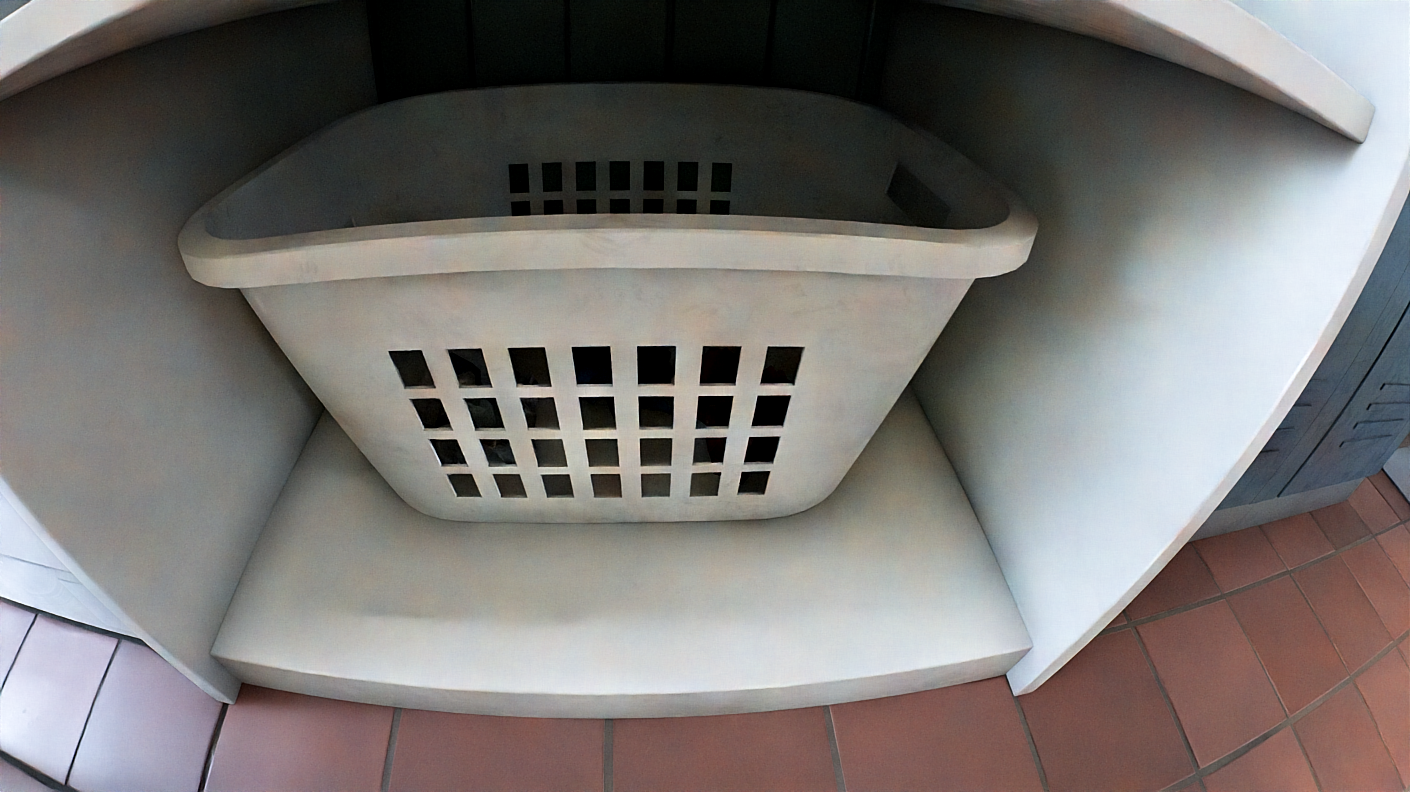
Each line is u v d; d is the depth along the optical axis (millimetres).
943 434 517
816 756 347
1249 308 193
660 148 530
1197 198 217
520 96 488
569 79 608
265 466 402
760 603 386
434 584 376
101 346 222
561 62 588
